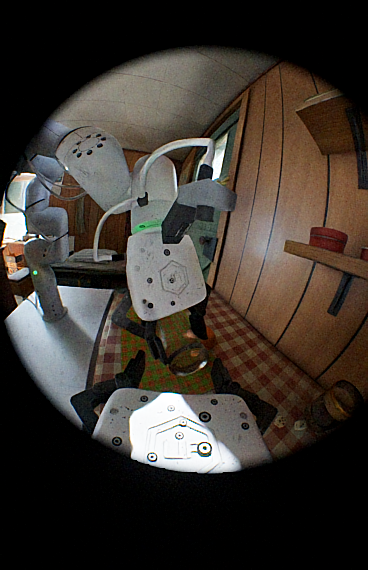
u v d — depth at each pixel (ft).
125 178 0.432
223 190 0.259
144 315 0.349
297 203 0.863
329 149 0.474
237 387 0.262
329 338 0.545
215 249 1.943
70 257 3.063
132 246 0.380
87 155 0.224
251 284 1.321
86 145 0.212
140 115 2.084
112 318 0.321
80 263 3.237
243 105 1.261
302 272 0.830
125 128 2.553
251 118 1.216
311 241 0.521
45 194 0.510
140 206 0.416
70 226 3.770
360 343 0.342
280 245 1.030
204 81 1.108
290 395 0.436
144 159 0.440
